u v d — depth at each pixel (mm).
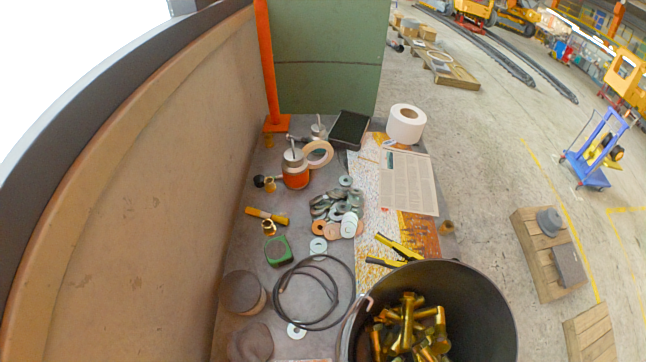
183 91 437
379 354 411
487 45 4475
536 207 1486
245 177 915
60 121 156
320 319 523
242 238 668
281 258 593
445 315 479
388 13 803
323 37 917
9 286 86
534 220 1411
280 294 571
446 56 3469
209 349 532
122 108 248
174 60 345
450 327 467
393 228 685
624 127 1039
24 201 117
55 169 157
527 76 3403
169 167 416
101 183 216
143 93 278
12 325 71
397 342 414
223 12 524
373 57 983
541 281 1165
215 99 600
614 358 574
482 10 5548
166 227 407
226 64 640
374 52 962
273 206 737
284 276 593
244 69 806
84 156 191
